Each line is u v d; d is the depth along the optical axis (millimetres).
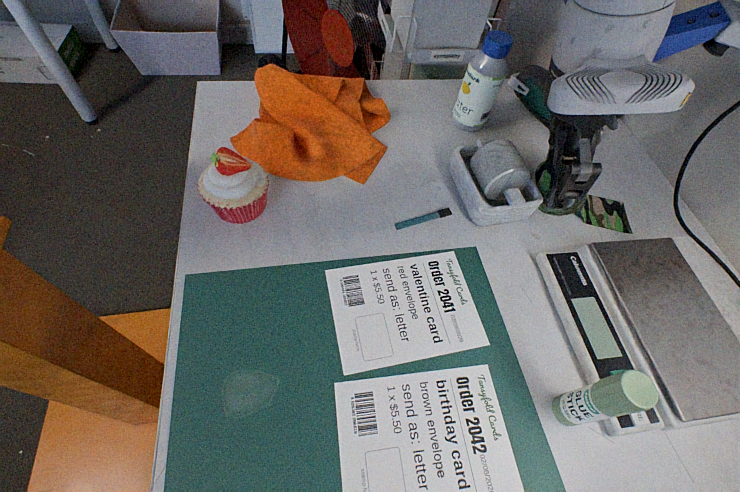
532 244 430
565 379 350
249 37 1812
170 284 1136
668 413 320
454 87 576
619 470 313
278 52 1820
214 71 1668
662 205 488
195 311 343
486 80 454
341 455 294
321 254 392
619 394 256
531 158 509
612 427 318
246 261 378
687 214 484
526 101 543
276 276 371
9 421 906
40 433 900
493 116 548
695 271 405
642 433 331
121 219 1237
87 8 1606
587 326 362
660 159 526
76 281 1109
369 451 298
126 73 1625
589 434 326
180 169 1376
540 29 750
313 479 284
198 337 331
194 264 370
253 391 312
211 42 1539
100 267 1140
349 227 414
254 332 339
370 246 404
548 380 347
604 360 346
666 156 518
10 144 1351
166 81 1626
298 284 369
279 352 332
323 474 287
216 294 354
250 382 316
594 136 338
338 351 338
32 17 1124
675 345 346
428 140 505
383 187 451
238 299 354
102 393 663
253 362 325
